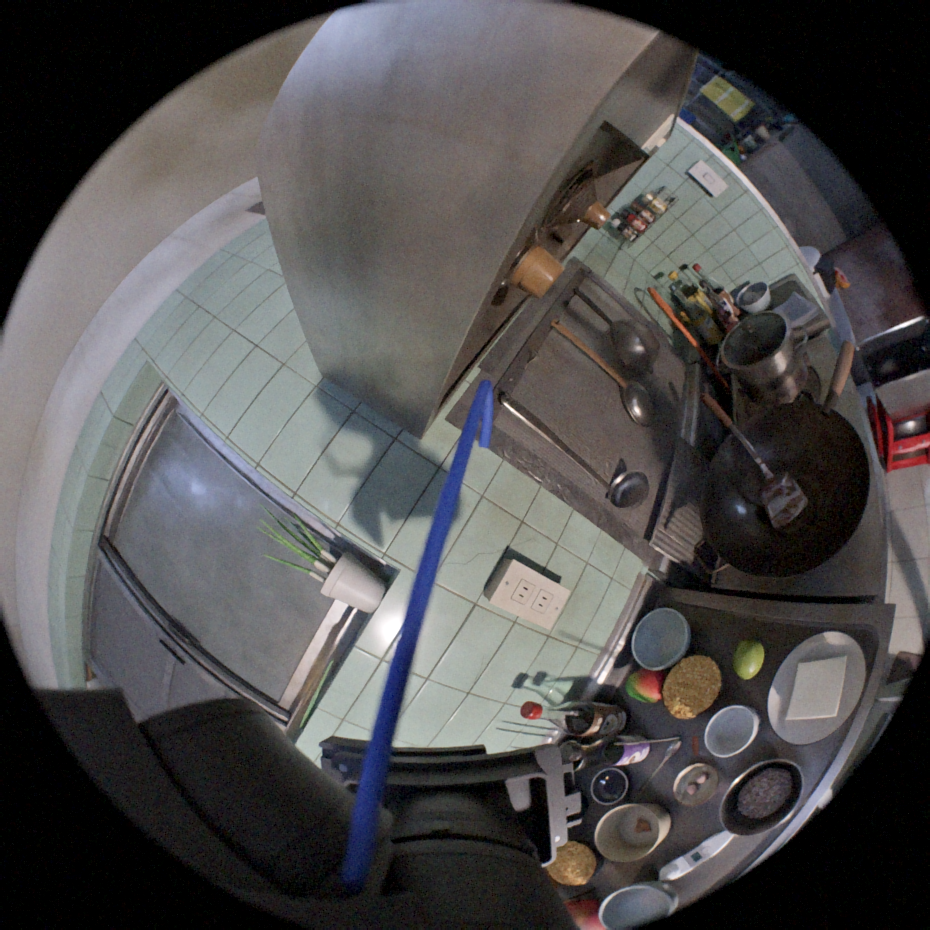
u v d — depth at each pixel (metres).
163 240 0.267
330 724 0.295
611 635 0.459
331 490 0.368
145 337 0.270
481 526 0.421
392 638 0.356
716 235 0.447
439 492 0.411
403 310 0.169
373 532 0.376
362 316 0.196
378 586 0.377
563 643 0.428
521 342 0.498
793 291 0.322
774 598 0.272
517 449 0.454
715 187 0.282
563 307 0.546
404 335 0.196
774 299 0.413
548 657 0.417
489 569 0.414
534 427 0.444
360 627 0.401
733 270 0.509
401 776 0.064
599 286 0.591
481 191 0.073
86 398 0.191
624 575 0.487
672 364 0.663
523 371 0.479
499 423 0.454
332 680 0.328
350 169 0.072
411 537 0.390
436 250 0.112
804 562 0.187
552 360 0.512
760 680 0.182
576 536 0.466
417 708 0.342
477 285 0.124
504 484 0.442
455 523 0.411
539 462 0.462
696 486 0.527
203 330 0.324
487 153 0.055
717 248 0.487
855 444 0.127
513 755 0.078
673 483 0.520
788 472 0.303
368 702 0.324
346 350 0.266
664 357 0.654
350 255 0.135
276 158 0.060
